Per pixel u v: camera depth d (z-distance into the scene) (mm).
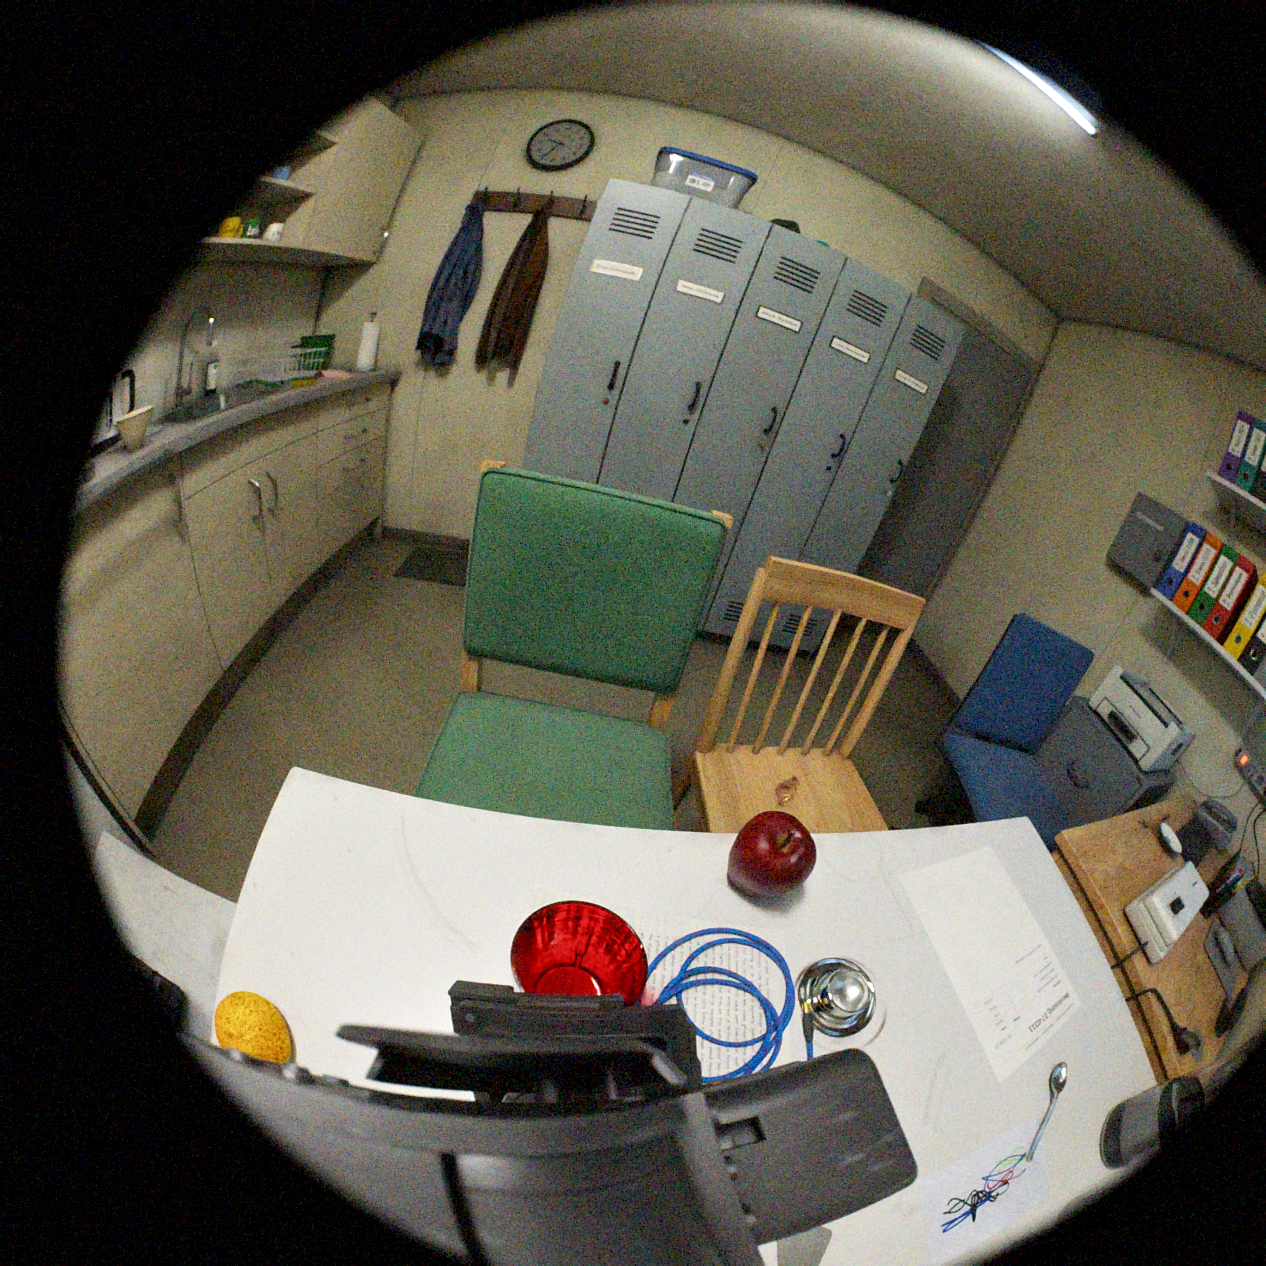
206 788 665
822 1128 71
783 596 814
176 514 503
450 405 1682
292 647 1199
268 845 244
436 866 321
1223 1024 232
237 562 830
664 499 1698
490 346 1461
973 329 1785
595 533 694
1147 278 793
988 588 2352
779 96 772
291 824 273
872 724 2068
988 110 456
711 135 1077
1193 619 995
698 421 1550
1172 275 647
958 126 617
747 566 1936
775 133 1077
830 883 449
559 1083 68
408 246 1129
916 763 1925
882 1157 61
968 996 353
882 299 1304
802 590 819
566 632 775
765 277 1228
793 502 1789
